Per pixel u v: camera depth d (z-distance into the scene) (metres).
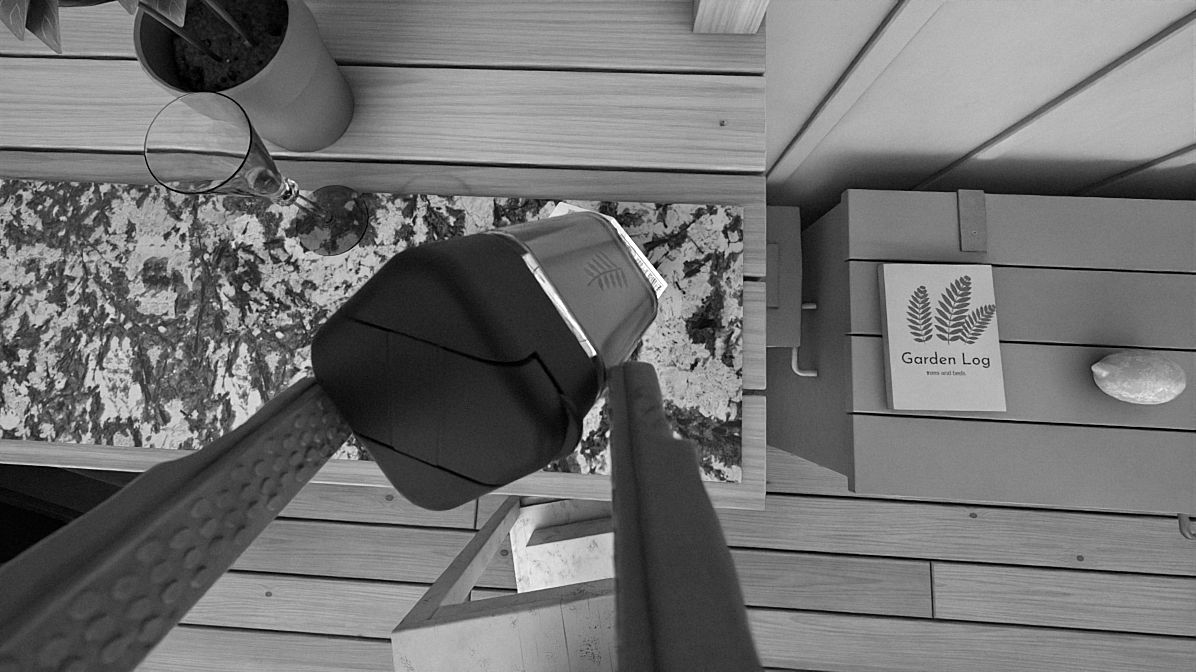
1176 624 1.098
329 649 1.152
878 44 0.499
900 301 0.668
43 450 0.375
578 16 0.413
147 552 0.063
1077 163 0.745
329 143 0.400
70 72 0.422
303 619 1.163
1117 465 0.641
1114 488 0.637
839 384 0.733
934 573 1.130
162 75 0.316
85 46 0.425
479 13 0.417
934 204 0.700
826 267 0.797
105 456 0.372
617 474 0.069
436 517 1.188
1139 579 1.114
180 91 0.302
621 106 0.400
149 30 0.318
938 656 1.105
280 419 0.091
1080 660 1.094
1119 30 0.478
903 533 1.145
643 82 0.402
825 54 0.533
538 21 0.414
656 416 0.083
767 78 0.580
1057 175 0.787
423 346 0.085
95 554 0.059
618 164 0.393
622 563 0.053
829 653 1.113
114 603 0.059
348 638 1.156
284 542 1.190
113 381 0.377
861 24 0.487
